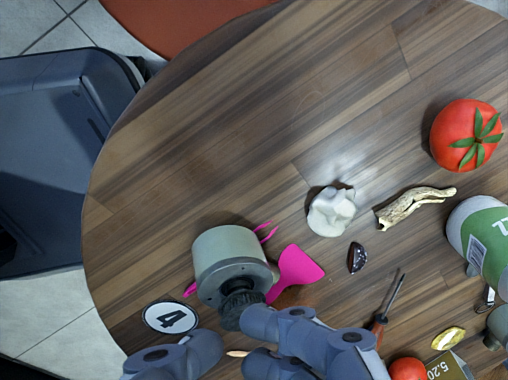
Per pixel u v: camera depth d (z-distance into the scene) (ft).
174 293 0.891
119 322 0.906
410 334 1.268
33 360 3.717
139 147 0.658
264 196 0.784
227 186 0.748
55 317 3.447
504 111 0.798
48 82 1.682
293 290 0.987
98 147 1.904
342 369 0.259
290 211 0.825
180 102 0.628
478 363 1.539
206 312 0.959
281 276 0.929
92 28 2.180
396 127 0.758
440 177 0.869
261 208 0.801
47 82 1.682
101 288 0.829
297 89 0.662
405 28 0.642
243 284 0.688
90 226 0.729
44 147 1.842
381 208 0.884
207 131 0.670
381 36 0.641
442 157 0.713
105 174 0.673
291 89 0.660
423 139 0.792
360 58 0.655
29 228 2.084
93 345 3.791
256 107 0.664
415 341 1.305
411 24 0.641
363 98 0.703
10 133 1.767
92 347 3.805
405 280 1.077
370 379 0.233
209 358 0.371
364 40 0.638
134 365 0.303
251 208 0.795
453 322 1.288
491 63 0.722
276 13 0.581
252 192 0.771
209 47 0.588
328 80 0.666
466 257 0.881
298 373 0.369
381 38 0.643
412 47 0.666
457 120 0.659
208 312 0.961
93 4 2.113
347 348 0.285
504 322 1.228
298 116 0.694
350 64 0.658
